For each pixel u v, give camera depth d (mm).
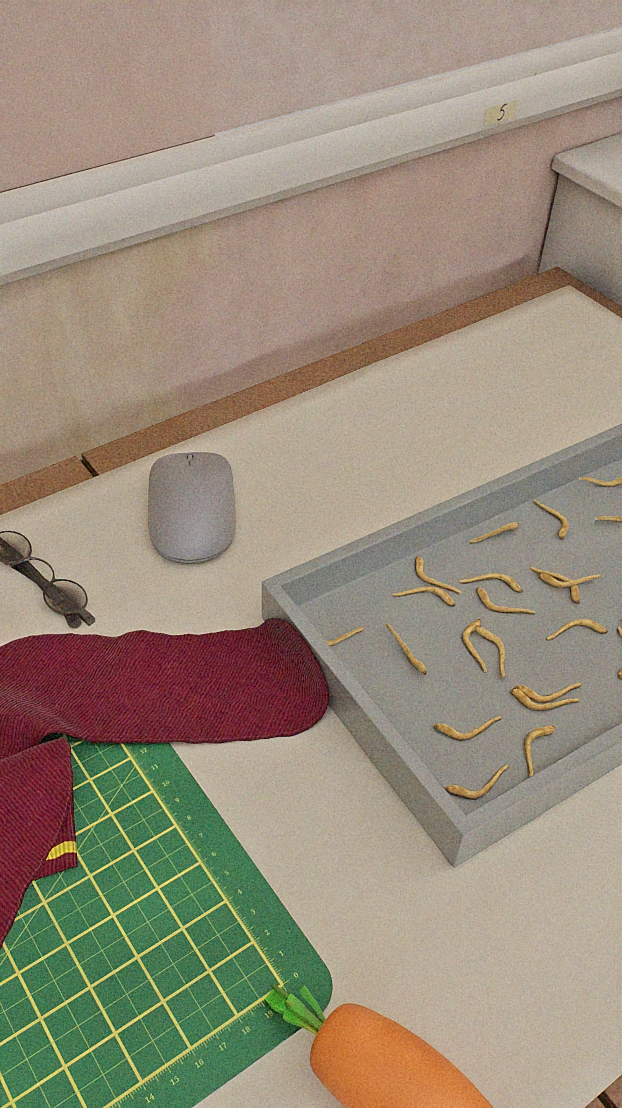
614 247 922
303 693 600
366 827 547
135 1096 450
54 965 489
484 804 519
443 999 486
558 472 717
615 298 945
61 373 753
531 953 503
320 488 734
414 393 815
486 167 885
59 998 478
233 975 488
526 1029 478
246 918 508
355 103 749
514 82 823
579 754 542
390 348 860
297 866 531
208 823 544
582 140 938
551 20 824
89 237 672
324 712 588
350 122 751
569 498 724
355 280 876
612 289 944
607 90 885
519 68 818
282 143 727
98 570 672
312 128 734
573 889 527
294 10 682
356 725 574
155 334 783
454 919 514
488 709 595
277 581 621
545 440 780
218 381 854
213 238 759
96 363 767
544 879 531
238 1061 461
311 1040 472
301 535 701
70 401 775
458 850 518
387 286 904
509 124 852
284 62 702
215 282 786
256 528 704
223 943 499
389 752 548
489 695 602
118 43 625
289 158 730
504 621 642
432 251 911
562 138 920
